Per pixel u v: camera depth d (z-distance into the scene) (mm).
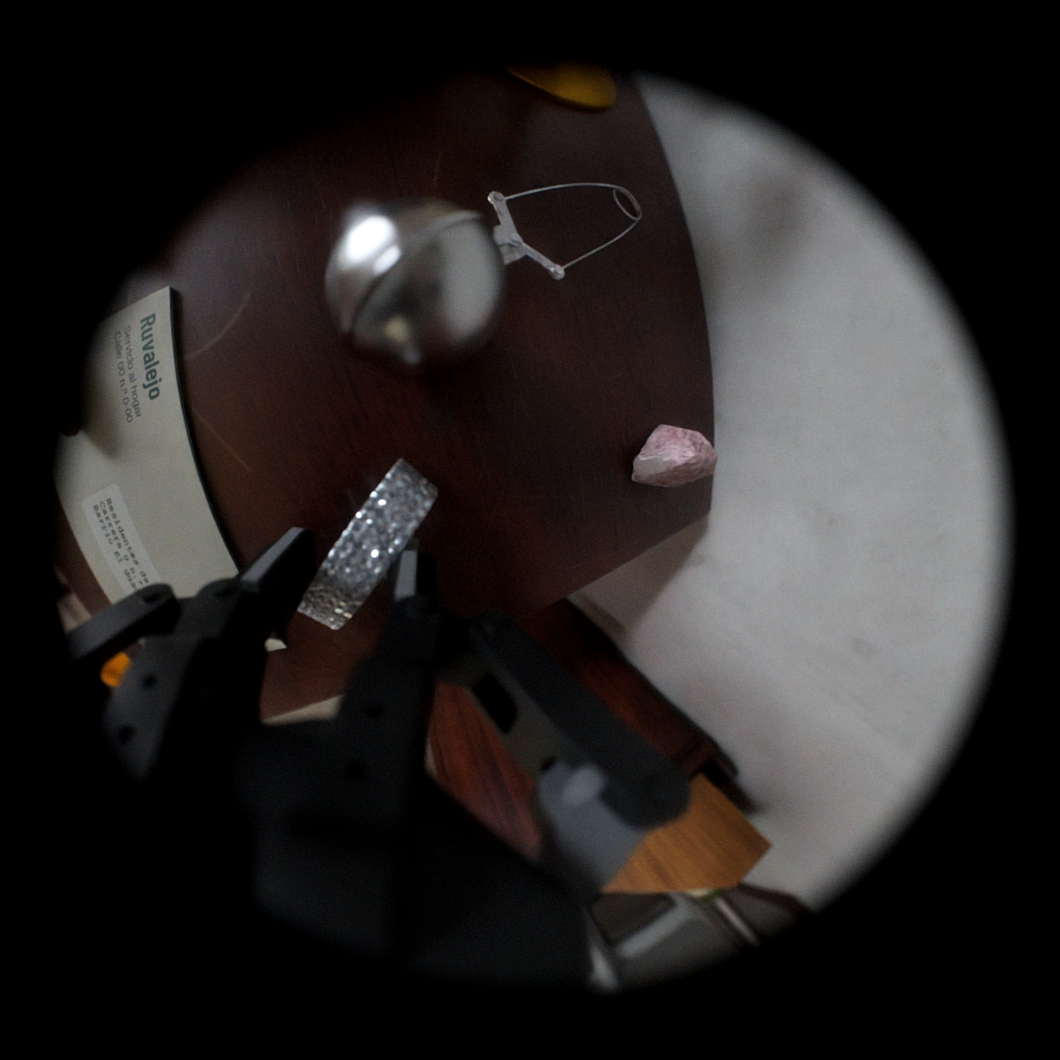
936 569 56
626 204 79
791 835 150
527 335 93
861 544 100
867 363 66
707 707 297
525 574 135
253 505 70
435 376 85
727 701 257
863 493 93
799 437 121
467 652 56
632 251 92
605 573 163
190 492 54
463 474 104
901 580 77
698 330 128
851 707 109
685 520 183
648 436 139
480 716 422
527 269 81
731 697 249
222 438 57
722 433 175
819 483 119
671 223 91
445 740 384
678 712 374
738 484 179
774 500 154
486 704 58
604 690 423
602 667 468
